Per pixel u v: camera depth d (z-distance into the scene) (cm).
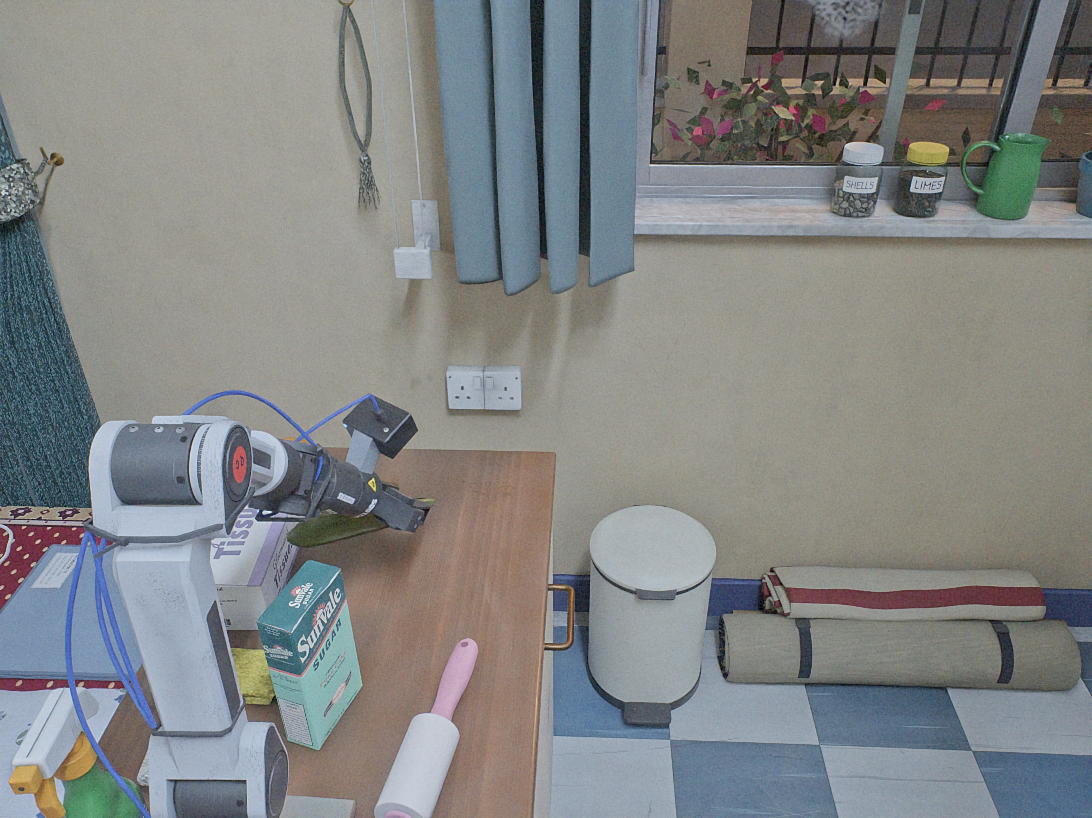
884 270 161.2
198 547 61.5
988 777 172.7
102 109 151.2
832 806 167.6
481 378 173.6
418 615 107.1
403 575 112.9
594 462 187.2
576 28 123.6
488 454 135.0
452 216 139.9
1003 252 158.4
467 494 126.8
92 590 155.7
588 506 193.7
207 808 70.1
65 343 161.6
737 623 188.1
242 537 108.4
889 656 184.2
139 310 171.9
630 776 172.9
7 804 109.8
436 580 112.1
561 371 175.4
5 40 145.8
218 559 105.1
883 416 178.1
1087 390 173.0
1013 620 188.2
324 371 177.7
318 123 150.9
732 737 180.3
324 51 144.6
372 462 97.4
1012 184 150.8
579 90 130.1
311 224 160.9
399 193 157.0
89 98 150.3
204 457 60.5
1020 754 177.1
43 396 168.1
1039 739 180.0
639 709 180.8
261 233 162.2
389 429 95.6
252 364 177.5
